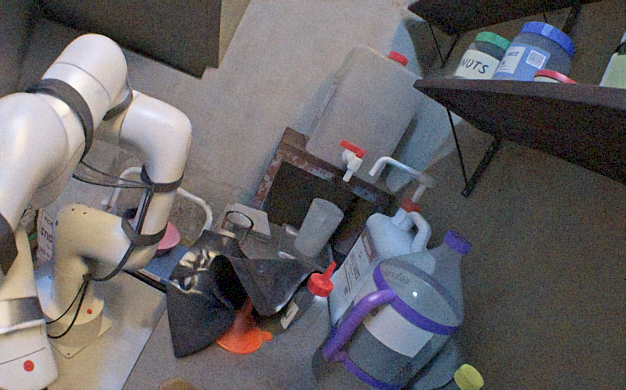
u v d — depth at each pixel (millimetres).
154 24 984
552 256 371
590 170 347
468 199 623
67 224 388
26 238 219
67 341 446
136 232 400
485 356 404
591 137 245
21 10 924
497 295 441
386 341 407
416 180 893
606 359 234
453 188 694
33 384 170
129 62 1120
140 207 405
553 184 416
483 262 505
